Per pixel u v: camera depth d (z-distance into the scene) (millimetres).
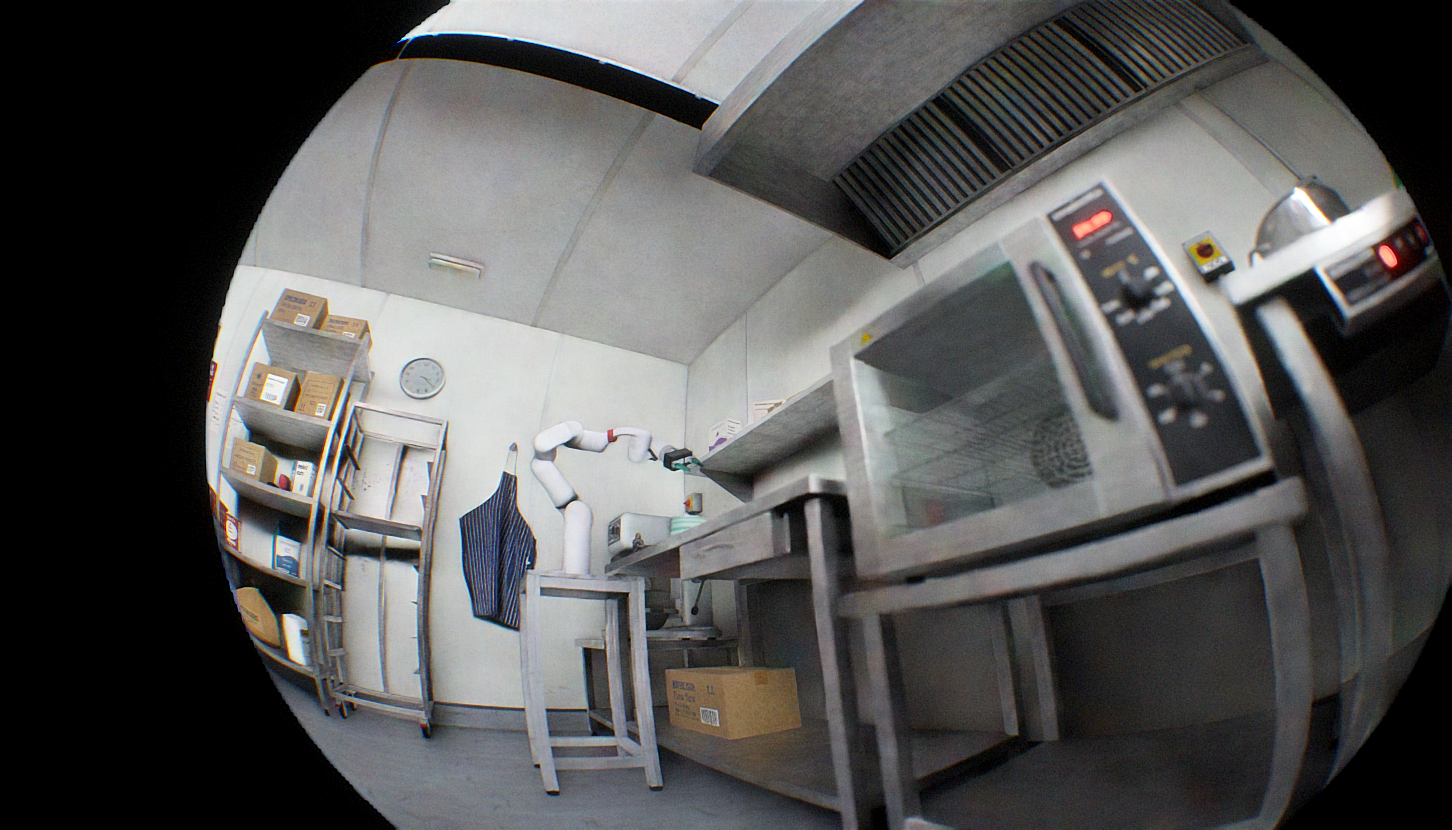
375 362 1999
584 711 2044
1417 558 484
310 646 977
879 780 821
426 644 1635
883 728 716
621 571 1767
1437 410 489
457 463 2182
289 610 1171
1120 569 523
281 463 1419
